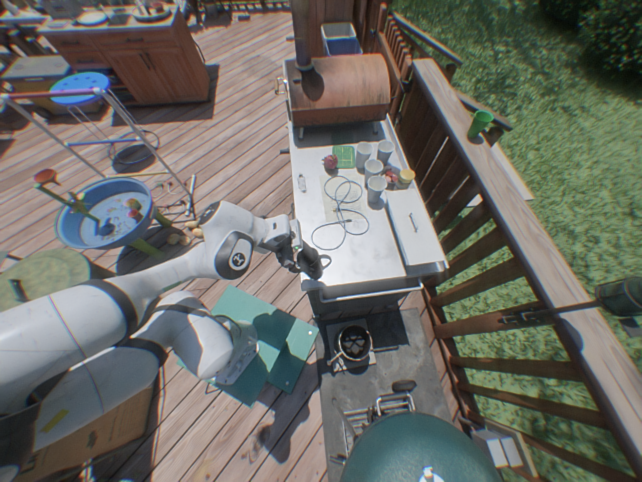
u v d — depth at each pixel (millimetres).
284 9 4186
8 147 2527
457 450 706
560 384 2017
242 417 1435
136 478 1303
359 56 1215
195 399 1478
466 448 726
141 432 1364
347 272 953
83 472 1320
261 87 3069
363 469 705
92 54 2287
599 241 2690
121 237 1465
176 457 1349
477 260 1215
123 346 450
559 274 816
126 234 1477
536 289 821
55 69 2423
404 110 1721
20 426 278
